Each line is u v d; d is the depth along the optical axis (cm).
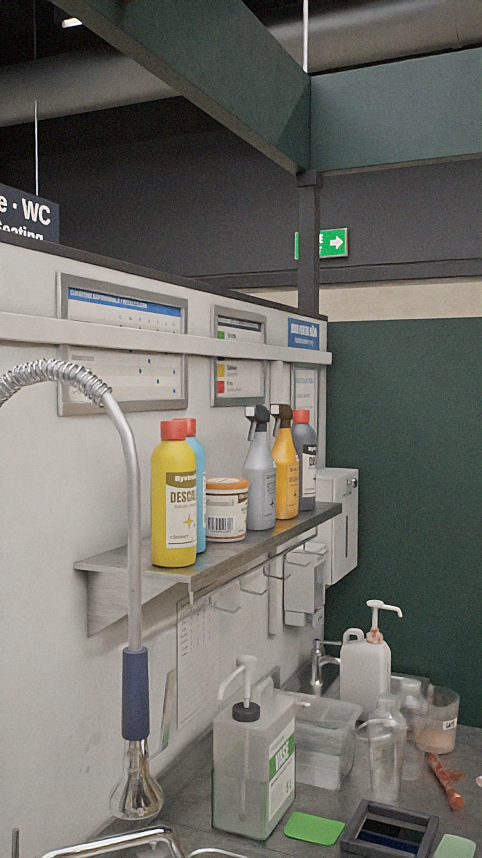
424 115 240.7
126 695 93.4
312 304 256.5
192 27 180.1
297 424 191.1
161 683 165.6
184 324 168.5
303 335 241.6
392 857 146.9
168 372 164.3
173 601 169.4
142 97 439.4
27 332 118.9
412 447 253.4
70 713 136.1
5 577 119.7
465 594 248.9
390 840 211.5
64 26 405.6
